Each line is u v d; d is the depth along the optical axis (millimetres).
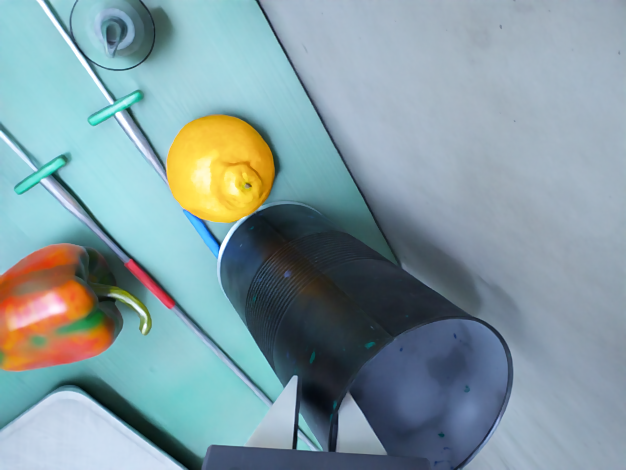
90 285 338
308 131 386
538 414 348
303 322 266
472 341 282
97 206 360
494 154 182
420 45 182
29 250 357
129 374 417
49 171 331
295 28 308
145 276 381
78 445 423
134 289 391
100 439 427
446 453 278
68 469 429
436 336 315
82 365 402
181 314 403
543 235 186
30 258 322
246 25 345
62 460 424
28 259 322
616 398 216
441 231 293
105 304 349
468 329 280
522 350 293
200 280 405
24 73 317
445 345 308
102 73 330
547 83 133
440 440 285
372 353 219
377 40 212
